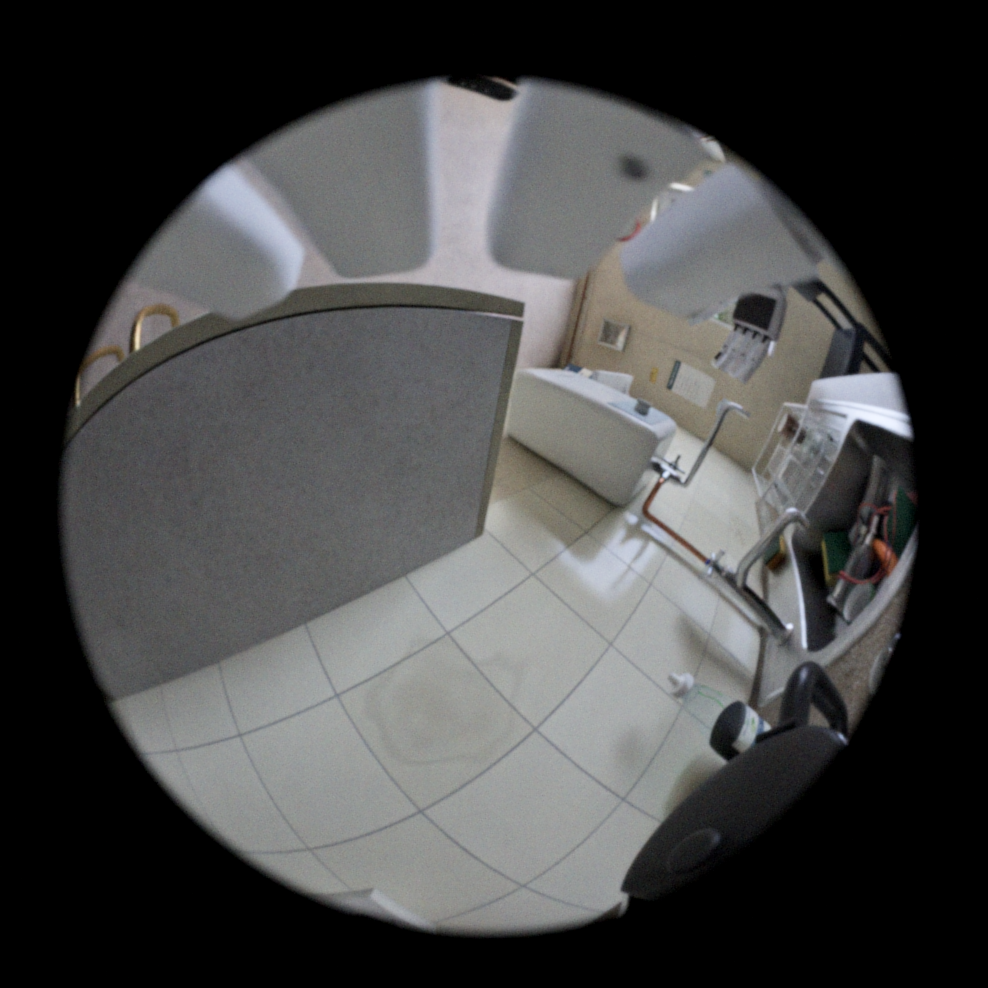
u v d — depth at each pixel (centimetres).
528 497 51.1
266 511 16.2
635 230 89.5
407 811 12.1
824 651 9.2
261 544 17.0
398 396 19.3
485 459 31.4
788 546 34.6
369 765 15.3
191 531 11.3
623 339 140.5
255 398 11.6
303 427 15.3
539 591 35.1
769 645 23.8
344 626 26.6
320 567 23.2
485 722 21.2
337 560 24.4
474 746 19.0
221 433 10.8
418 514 29.1
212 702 12.5
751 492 83.1
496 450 31.8
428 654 26.3
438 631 28.7
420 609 30.5
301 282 59.6
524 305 21.1
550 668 26.7
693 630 31.1
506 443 68.7
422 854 8.0
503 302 19.6
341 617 27.3
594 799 13.9
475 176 57.9
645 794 13.1
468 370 22.2
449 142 34.3
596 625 31.7
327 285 10.5
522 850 9.2
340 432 17.7
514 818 12.7
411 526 29.4
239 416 11.3
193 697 11.1
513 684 24.9
